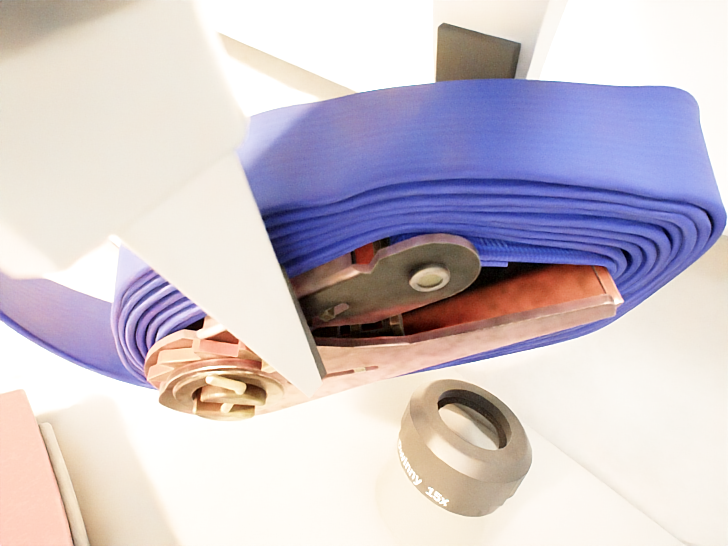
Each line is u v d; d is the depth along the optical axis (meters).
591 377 0.263
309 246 0.071
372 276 0.073
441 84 0.075
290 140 0.071
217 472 0.167
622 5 0.183
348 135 0.069
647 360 0.243
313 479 0.175
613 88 0.079
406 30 0.244
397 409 0.220
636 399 0.250
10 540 0.122
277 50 0.311
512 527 0.182
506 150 0.064
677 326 0.232
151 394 0.189
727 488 0.236
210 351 0.084
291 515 0.161
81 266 0.251
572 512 0.198
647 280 0.085
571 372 0.270
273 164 0.068
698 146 0.077
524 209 0.068
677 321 0.231
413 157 0.062
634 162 0.069
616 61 0.186
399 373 0.094
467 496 0.145
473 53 0.080
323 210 0.064
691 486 0.244
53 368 0.188
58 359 0.193
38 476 0.135
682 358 0.233
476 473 0.142
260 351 0.055
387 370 0.092
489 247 0.078
